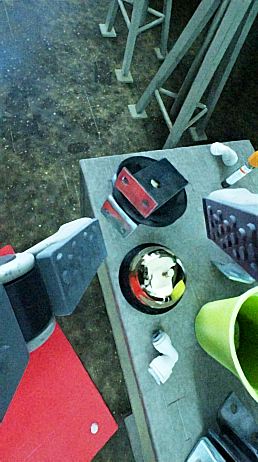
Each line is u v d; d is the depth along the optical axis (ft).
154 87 2.710
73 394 1.930
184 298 0.815
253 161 0.825
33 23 3.385
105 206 0.809
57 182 2.609
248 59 4.415
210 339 0.656
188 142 3.308
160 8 4.294
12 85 2.926
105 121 3.082
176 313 0.790
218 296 0.849
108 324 2.219
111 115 3.143
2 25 3.225
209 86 3.872
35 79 3.047
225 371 0.762
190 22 2.042
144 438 1.395
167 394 0.699
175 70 3.806
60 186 2.601
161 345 0.689
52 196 2.537
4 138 2.643
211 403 0.719
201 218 0.951
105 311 2.254
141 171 0.802
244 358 0.728
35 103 2.915
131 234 0.853
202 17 1.921
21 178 2.524
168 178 0.850
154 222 0.778
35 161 2.635
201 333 0.722
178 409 0.692
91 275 0.194
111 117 3.131
